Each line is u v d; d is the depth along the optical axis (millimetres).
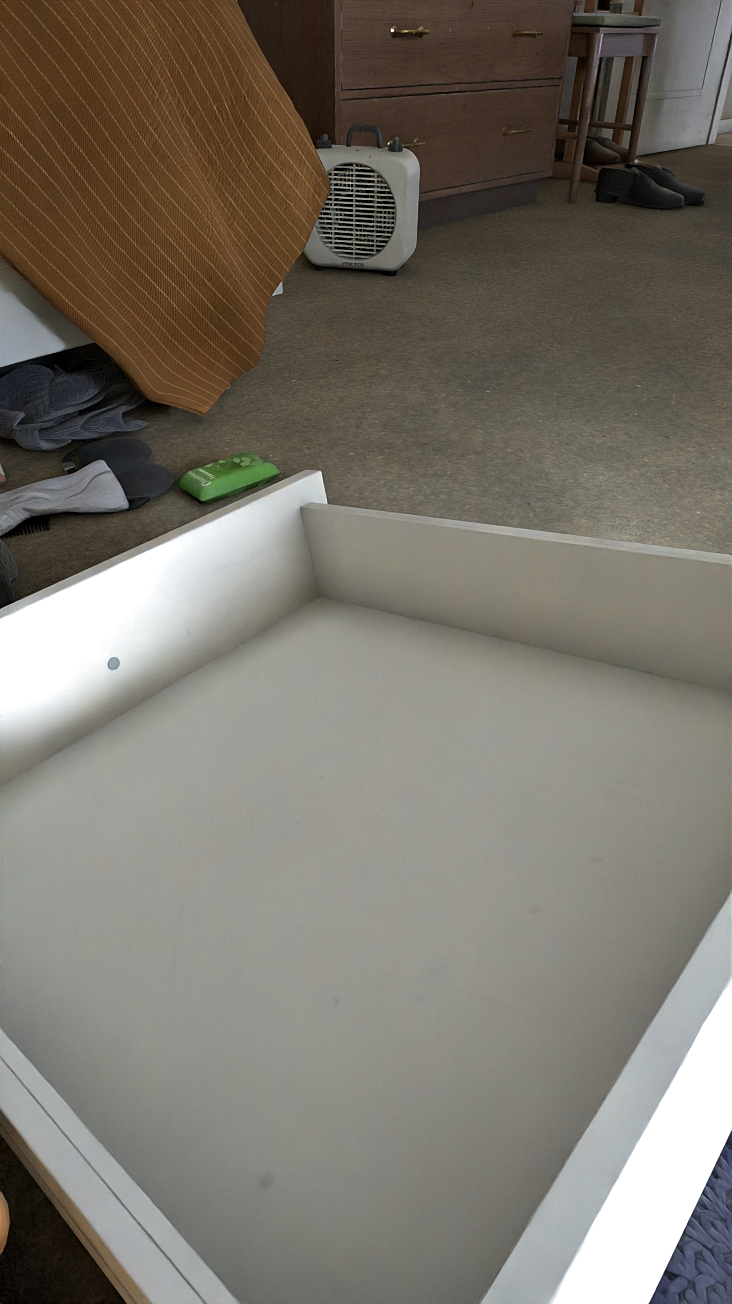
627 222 2256
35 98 778
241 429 1076
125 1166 295
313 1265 256
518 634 578
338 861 416
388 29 1756
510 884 382
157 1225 195
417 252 1919
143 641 590
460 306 1560
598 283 1717
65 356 1088
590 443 1059
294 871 415
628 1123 203
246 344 1059
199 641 628
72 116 806
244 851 435
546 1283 176
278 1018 339
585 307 1569
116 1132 307
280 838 439
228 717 560
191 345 1042
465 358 1319
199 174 950
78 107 806
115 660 574
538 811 423
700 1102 235
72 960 387
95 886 431
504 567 558
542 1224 186
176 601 604
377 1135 289
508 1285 177
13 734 531
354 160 1609
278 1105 305
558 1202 190
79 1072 333
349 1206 270
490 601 581
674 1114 216
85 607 551
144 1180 289
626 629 514
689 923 345
